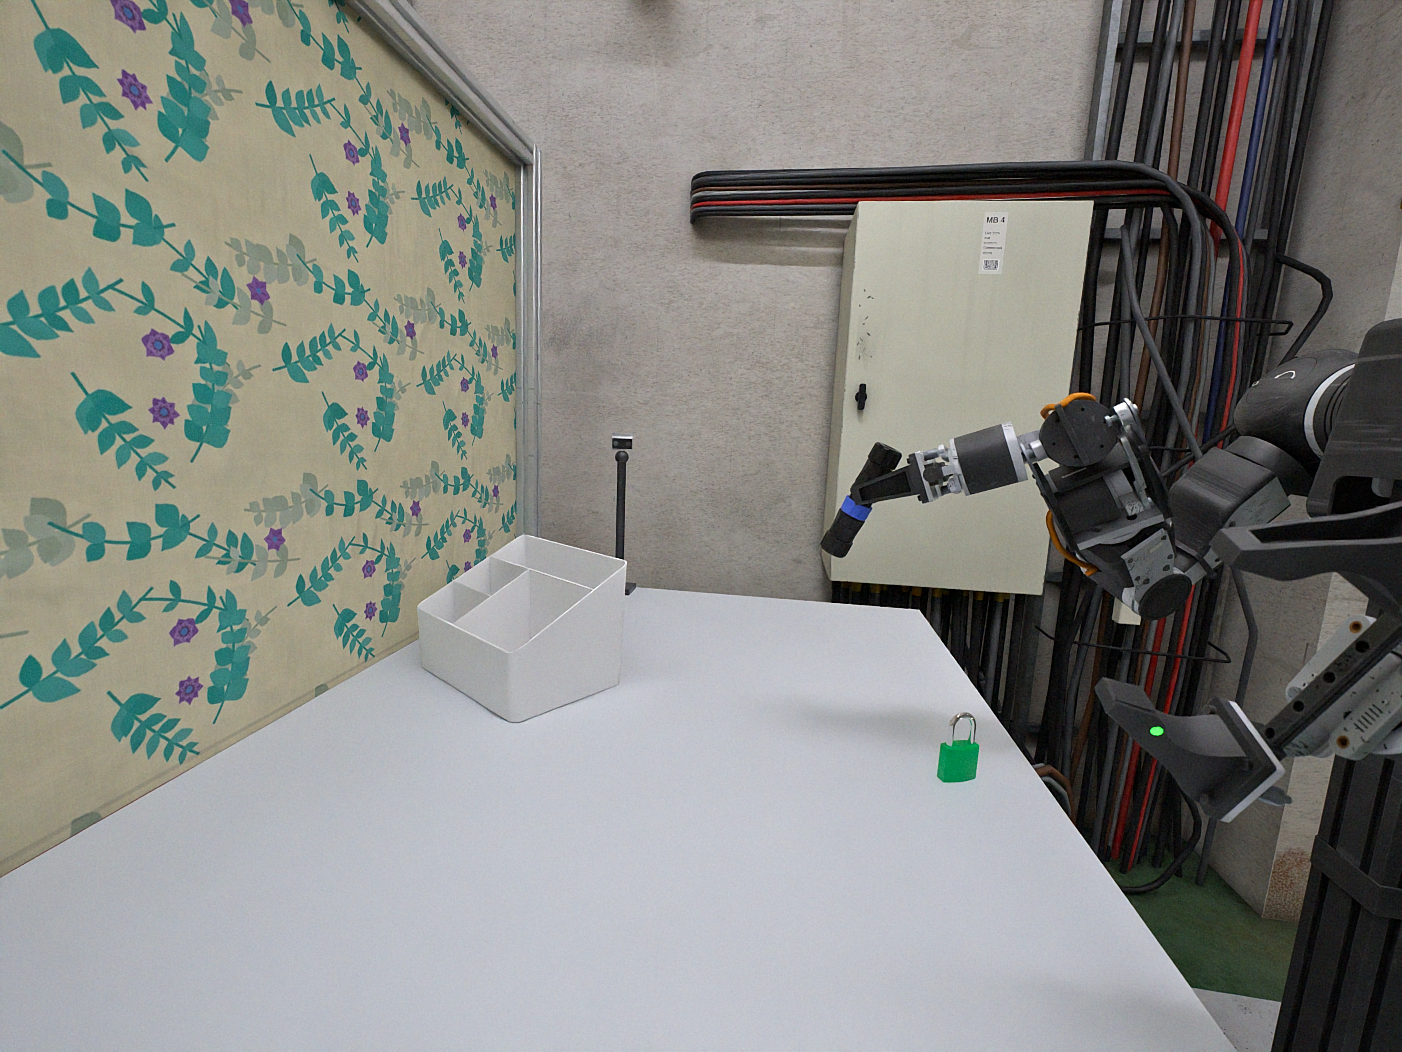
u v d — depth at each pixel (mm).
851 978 400
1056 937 440
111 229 502
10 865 461
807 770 642
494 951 410
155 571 555
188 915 428
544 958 406
